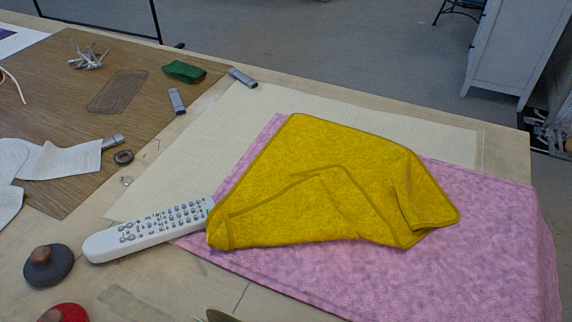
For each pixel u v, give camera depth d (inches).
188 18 131.82
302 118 28.57
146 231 20.11
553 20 74.53
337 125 28.07
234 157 25.73
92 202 22.79
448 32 122.54
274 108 30.00
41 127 28.33
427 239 20.47
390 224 20.30
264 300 18.13
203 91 31.87
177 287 18.65
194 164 25.23
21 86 32.77
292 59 108.89
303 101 30.71
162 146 26.65
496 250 19.91
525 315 17.21
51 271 18.52
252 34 121.59
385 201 22.00
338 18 131.01
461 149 26.23
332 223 20.10
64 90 32.19
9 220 21.65
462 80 100.08
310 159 25.16
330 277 18.83
